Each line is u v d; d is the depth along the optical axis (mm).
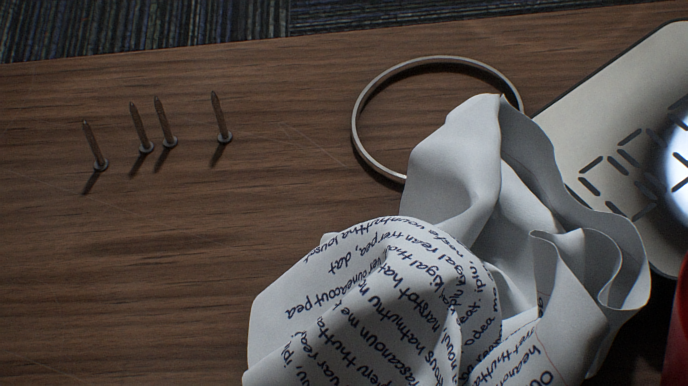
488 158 382
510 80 463
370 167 440
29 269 432
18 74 497
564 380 322
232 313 409
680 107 401
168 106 475
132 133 468
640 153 394
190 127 467
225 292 415
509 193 394
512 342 340
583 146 401
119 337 409
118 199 448
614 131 401
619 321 345
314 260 380
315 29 1579
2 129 478
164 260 427
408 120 456
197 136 463
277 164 449
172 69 488
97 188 452
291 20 1596
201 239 431
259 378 356
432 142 391
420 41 482
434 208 394
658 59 414
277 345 380
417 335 342
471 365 366
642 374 377
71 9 1662
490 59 471
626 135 399
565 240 357
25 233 443
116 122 473
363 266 363
